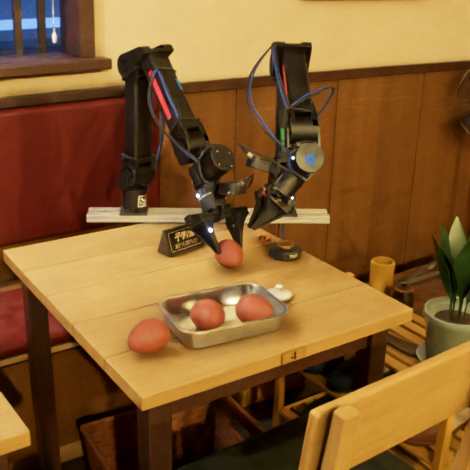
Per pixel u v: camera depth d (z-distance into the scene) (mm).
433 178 3214
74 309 1441
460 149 3256
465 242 1715
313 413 986
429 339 1727
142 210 1889
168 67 1690
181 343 1330
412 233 3252
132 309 1450
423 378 1106
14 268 1648
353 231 3037
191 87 2385
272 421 2303
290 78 1695
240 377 1274
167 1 2253
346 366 1998
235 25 2415
